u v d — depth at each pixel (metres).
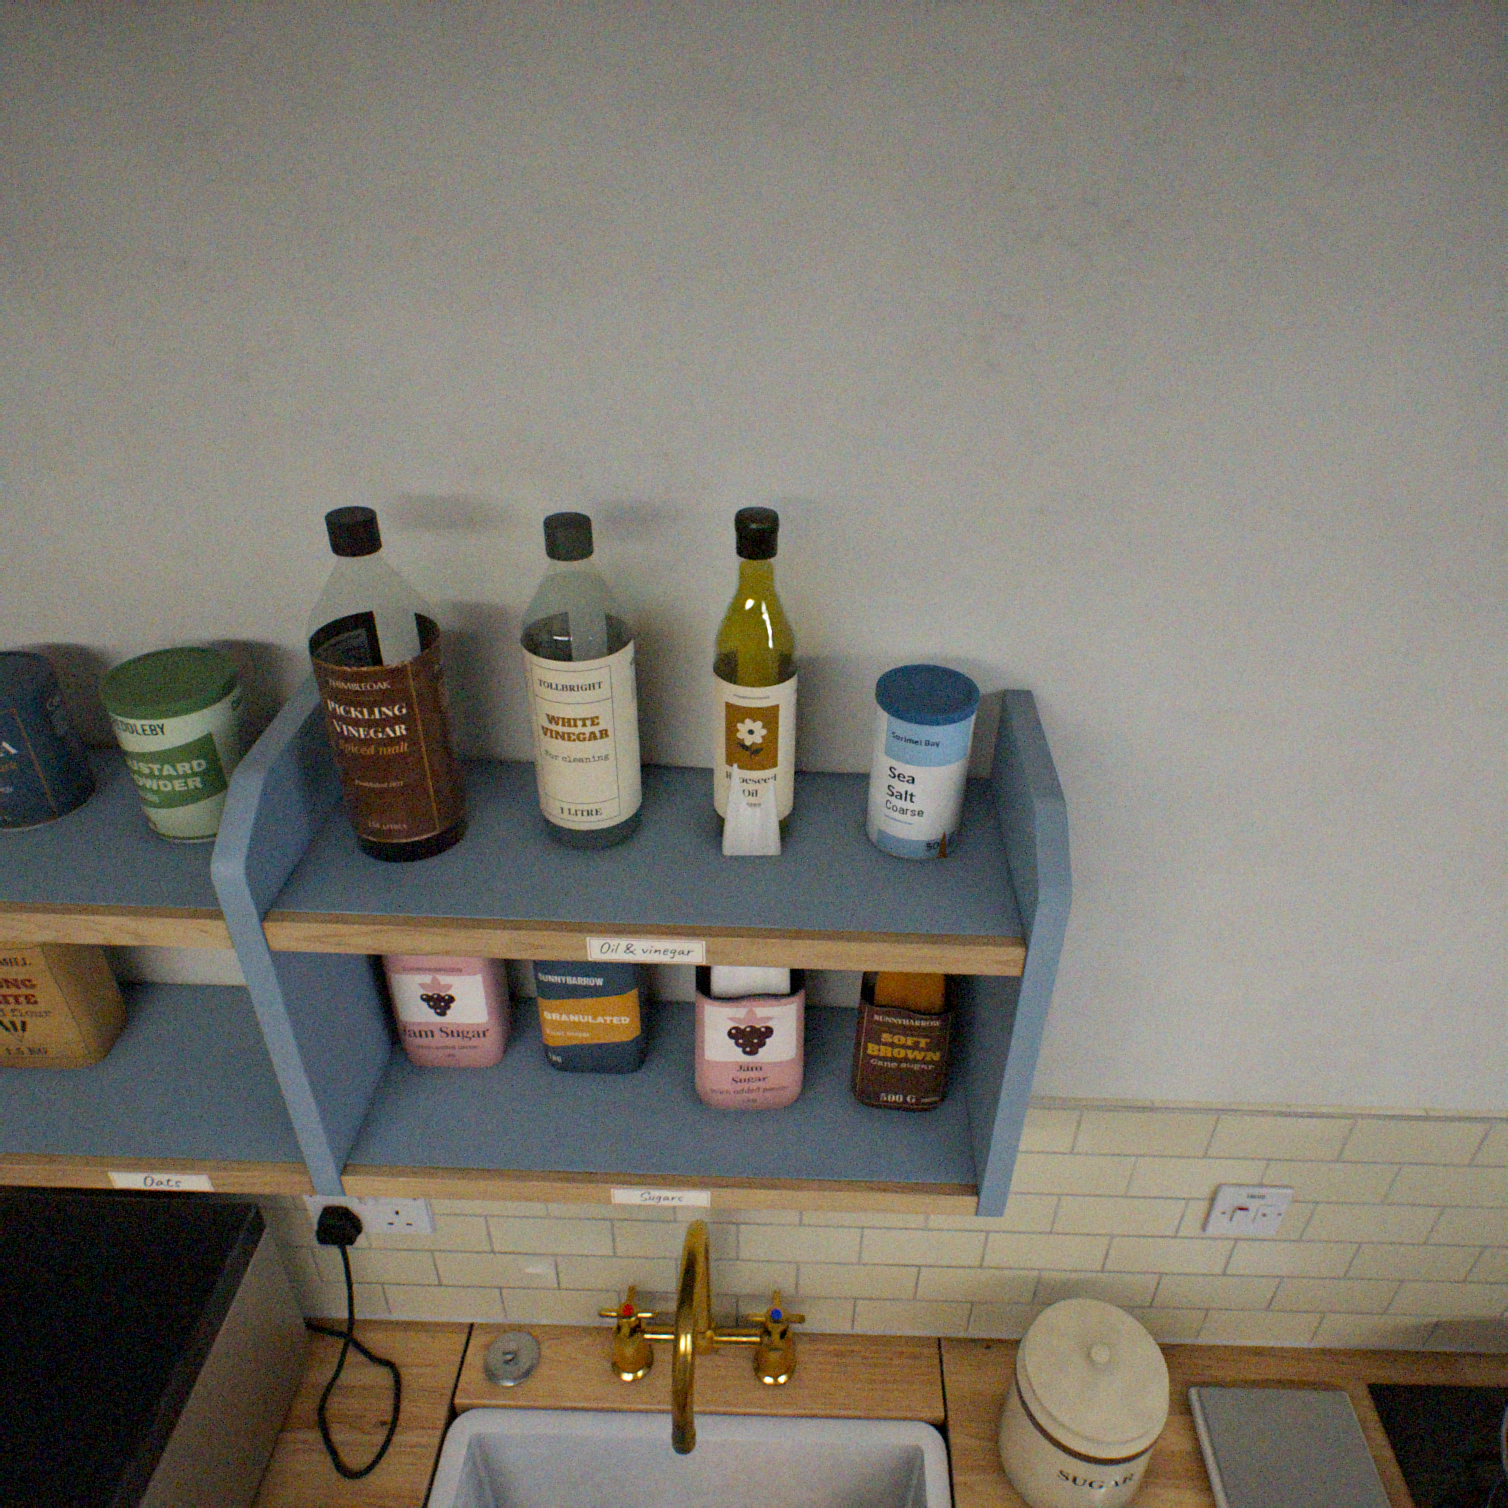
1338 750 0.971
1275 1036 1.165
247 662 0.936
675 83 0.705
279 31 0.692
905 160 0.727
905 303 0.775
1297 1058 1.183
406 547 0.878
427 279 0.770
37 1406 1.056
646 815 0.923
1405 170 0.727
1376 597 0.892
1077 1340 1.258
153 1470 1.052
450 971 0.992
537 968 0.991
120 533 0.874
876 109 0.712
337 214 0.748
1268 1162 1.264
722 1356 1.428
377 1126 1.002
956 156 0.725
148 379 0.809
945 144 0.722
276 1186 0.965
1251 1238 1.342
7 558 0.887
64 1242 1.196
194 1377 1.120
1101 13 0.683
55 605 0.909
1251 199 0.737
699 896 0.840
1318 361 0.793
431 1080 1.047
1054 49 0.693
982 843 0.907
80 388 0.813
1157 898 1.065
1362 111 0.709
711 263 0.762
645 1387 1.392
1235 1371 1.435
